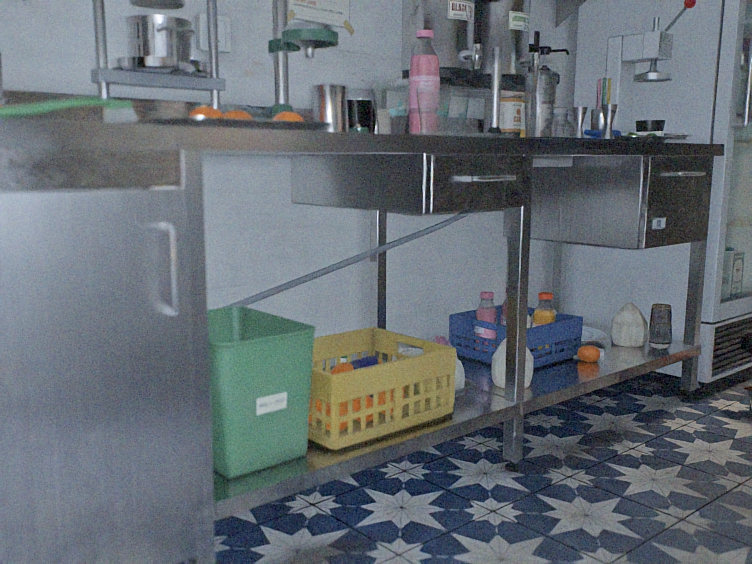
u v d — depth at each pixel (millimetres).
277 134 1331
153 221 1213
